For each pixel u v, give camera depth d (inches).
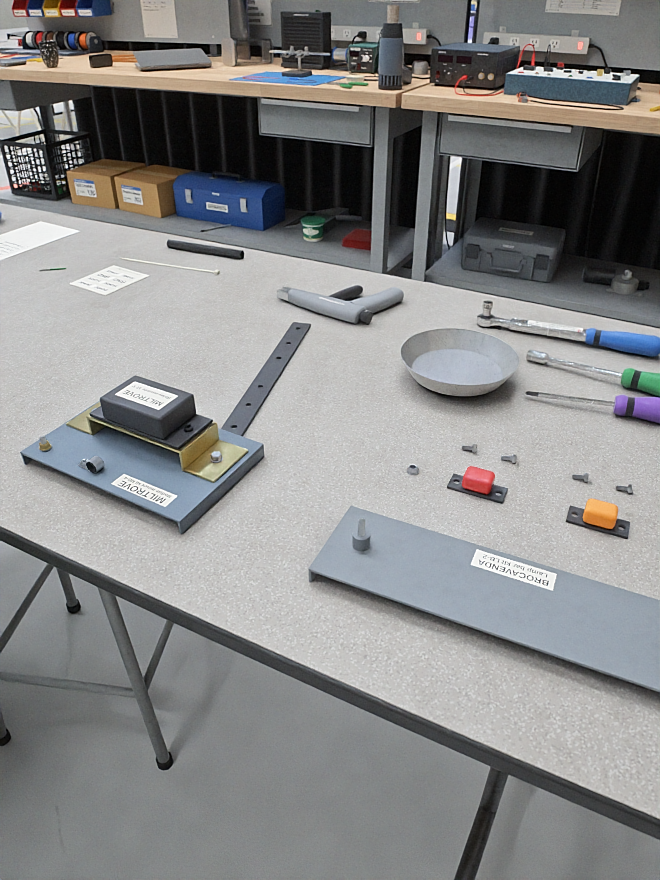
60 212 130.13
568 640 19.87
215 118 136.31
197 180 120.08
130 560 23.46
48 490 26.57
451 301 41.63
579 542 24.23
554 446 29.09
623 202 107.69
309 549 23.94
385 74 82.85
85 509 25.65
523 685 19.37
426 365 33.95
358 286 41.73
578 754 17.61
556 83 78.59
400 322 39.15
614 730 18.16
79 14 122.20
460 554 22.82
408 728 18.91
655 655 19.40
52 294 42.55
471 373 33.31
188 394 27.20
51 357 35.64
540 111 75.60
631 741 17.89
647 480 27.16
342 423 30.52
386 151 89.23
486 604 21.02
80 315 39.94
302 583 22.62
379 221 95.07
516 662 20.02
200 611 21.61
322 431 29.99
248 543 24.18
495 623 20.41
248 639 20.72
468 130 82.97
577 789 16.89
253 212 116.30
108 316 39.81
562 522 25.11
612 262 105.94
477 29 98.58
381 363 35.11
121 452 27.55
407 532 23.71
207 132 137.65
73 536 24.43
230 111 132.09
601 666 19.11
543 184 111.82
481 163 107.60
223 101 130.83
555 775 17.18
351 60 97.72
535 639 19.91
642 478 27.27
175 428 26.78
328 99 86.30
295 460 28.24
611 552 23.80
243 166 138.89
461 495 26.39
